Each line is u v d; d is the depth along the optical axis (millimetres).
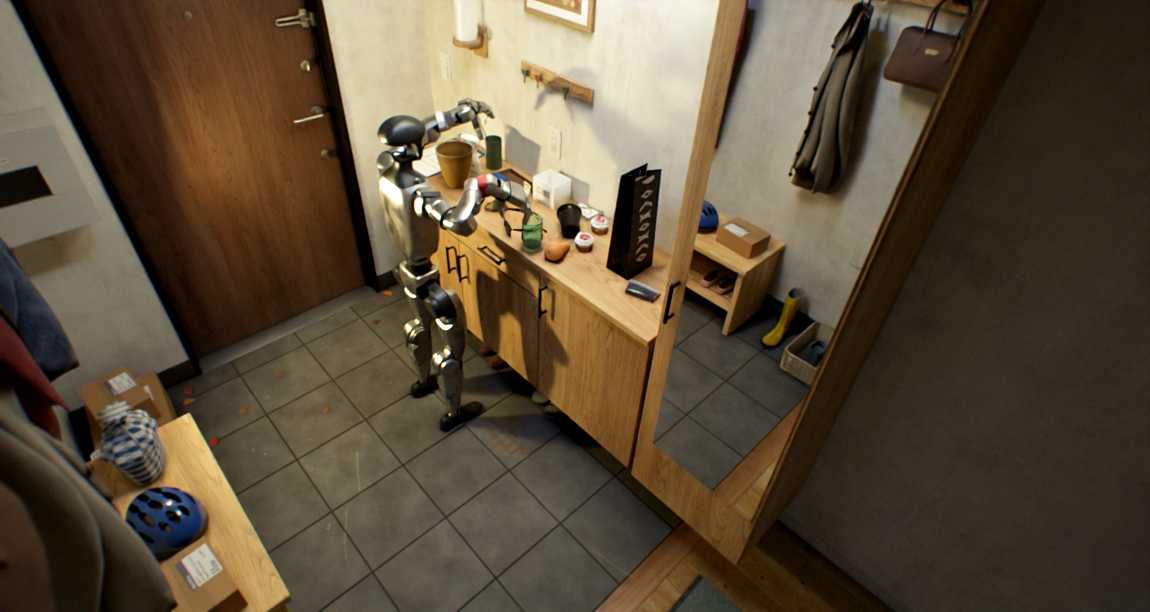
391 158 1972
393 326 2989
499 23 2274
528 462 2392
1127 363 1236
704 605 1975
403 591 1981
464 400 2631
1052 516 1478
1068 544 1477
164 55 2113
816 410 1517
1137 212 1128
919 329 1536
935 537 1757
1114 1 1037
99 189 2092
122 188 2219
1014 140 1224
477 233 2273
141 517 1603
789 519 2187
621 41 1874
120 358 2422
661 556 2106
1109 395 1283
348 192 2858
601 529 2178
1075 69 1111
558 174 2328
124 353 2424
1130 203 1130
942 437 1611
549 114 2273
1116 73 1072
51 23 1869
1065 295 1268
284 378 2694
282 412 2544
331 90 2538
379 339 2913
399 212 1894
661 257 2080
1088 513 1412
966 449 1574
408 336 2415
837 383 1543
